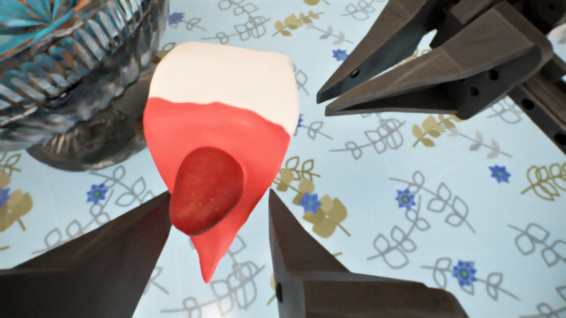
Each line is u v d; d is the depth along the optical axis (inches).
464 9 5.01
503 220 12.17
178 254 11.52
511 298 11.00
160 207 4.33
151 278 11.16
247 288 11.05
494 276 11.30
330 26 16.46
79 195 12.43
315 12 16.88
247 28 16.34
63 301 2.71
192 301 10.86
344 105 5.30
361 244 11.74
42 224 11.93
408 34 5.63
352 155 13.29
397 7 5.22
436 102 6.12
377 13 16.90
